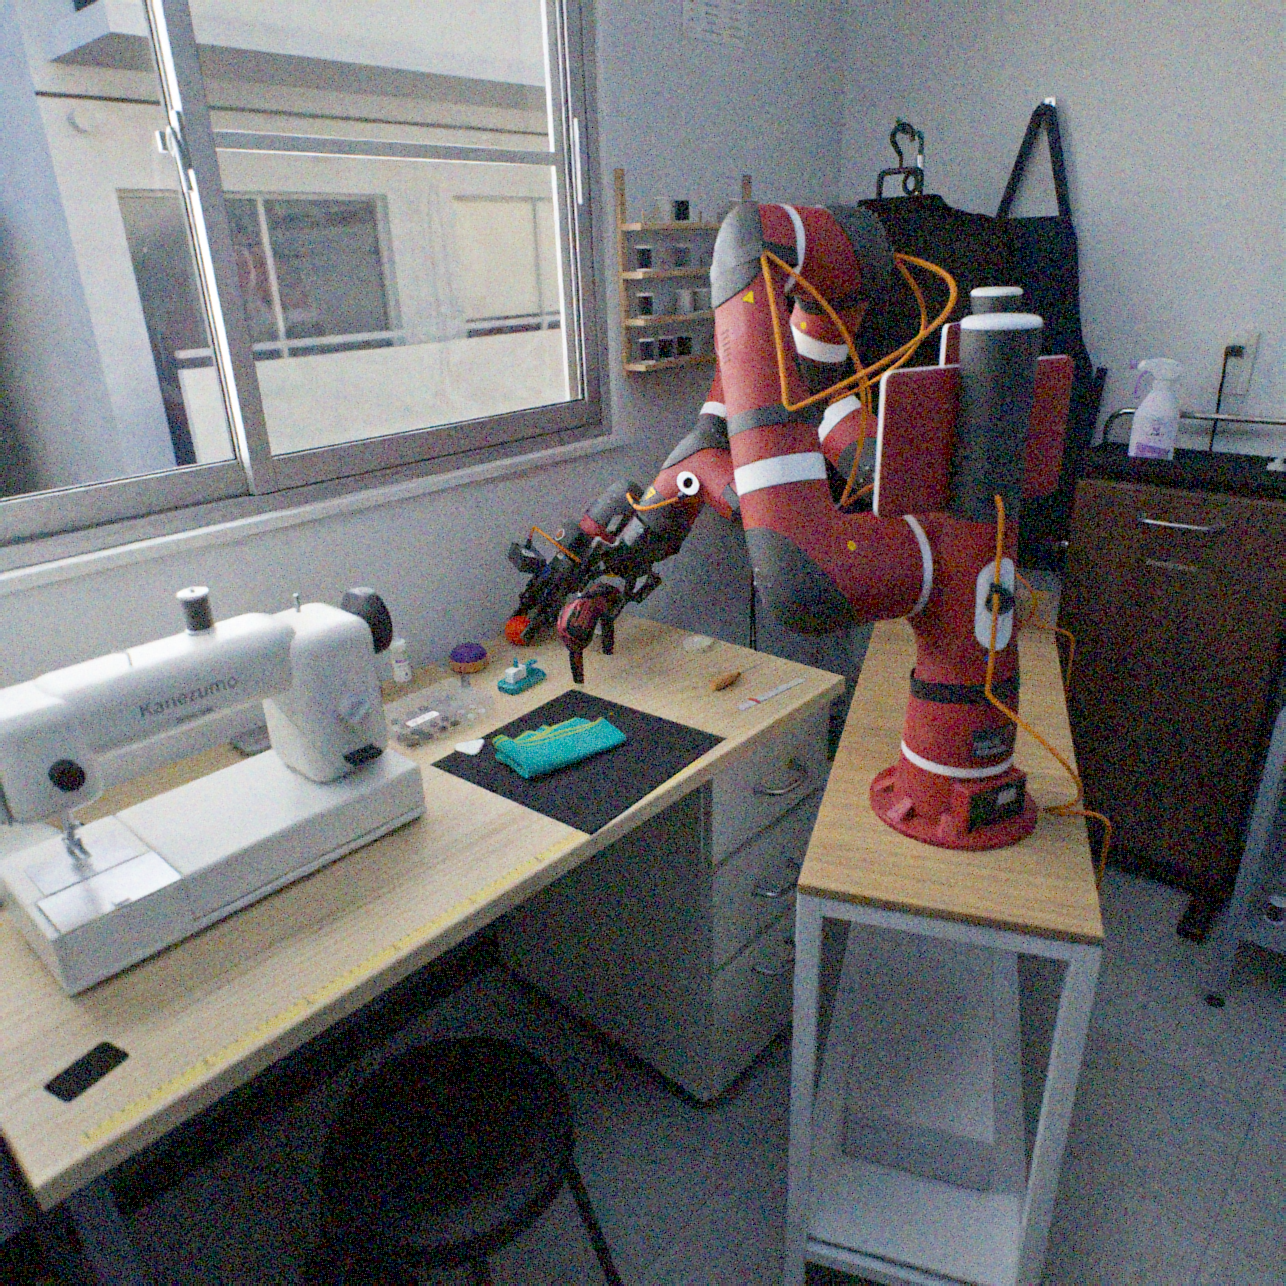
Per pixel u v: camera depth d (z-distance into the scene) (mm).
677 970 1586
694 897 1496
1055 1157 1118
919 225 1938
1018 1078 1574
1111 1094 1695
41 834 1181
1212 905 2114
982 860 1120
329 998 930
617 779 1298
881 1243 1306
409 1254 1017
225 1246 1491
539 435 1849
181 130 1258
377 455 1591
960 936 1050
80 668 976
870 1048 1496
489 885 1088
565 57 1694
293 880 1094
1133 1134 1618
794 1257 1332
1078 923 1011
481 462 1751
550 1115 1162
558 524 1912
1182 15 1805
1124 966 1991
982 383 1001
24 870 1010
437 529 1692
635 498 1638
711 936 1500
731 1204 1526
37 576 1223
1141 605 1991
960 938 1051
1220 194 1850
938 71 2130
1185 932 2054
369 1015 1829
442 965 1826
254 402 1414
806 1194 1278
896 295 2016
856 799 1254
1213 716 1962
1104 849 1212
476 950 2012
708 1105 1705
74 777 909
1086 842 1146
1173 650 1975
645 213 1892
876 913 1075
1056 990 1934
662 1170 1587
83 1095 831
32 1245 1431
